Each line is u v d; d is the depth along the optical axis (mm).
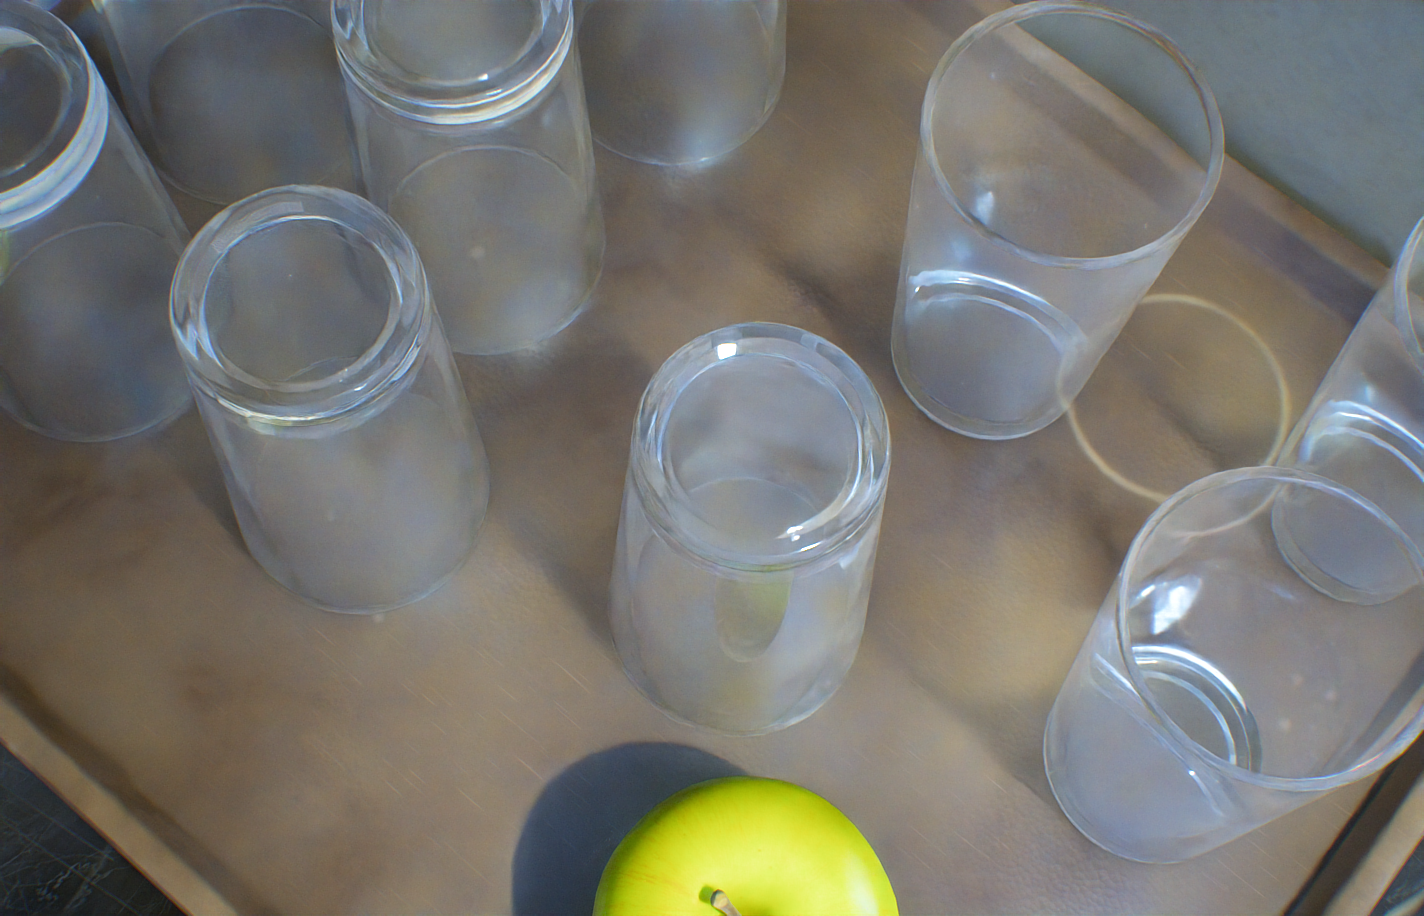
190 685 493
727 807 424
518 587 505
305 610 501
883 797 488
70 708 490
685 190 547
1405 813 478
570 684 496
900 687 498
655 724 493
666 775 489
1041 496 518
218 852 478
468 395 523
